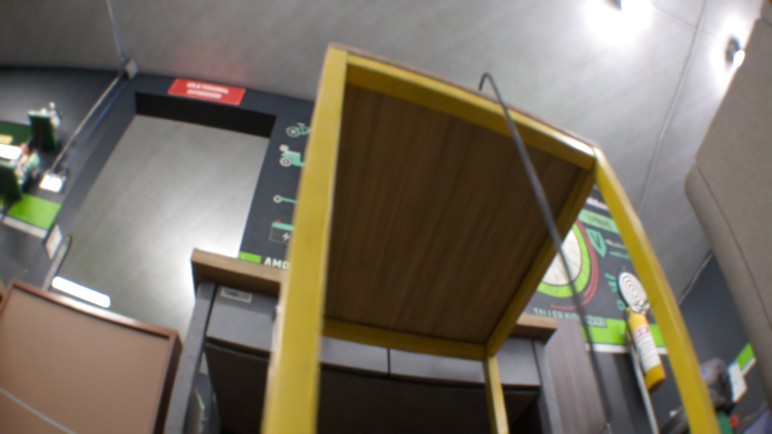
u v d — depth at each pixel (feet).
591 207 8.313
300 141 6.771
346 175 1.955
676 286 11.465
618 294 6.630
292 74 7.326
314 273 0.854
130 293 10.998
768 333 1.687
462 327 2.673
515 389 3.048
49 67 6.372
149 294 10.996
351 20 6.763
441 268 2.337
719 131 2.435
